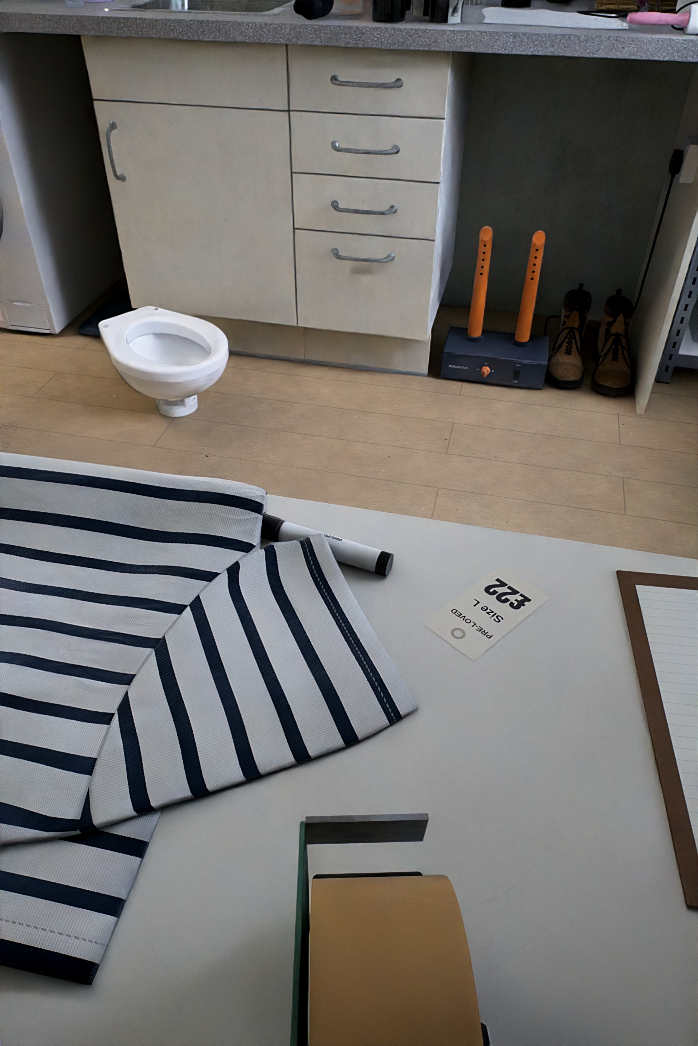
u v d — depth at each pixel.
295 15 1.787
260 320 2.224
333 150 1.878
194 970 0.353
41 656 0.482
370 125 1.822
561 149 2.282
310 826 0.334
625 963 0.356
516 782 0.427
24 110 2.141
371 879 0.268
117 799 0.410
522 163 2.331
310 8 1.695
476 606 0.530
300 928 0.274
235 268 2.138
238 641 0.497
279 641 0.499
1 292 2.405
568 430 2.069
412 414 2.128
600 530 1.752
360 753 0.441
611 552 0.574
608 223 2.382
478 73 2.207
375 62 1.736
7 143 2.093
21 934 0.359
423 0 1.752
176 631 0.498
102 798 0.410
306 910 0.327
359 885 0.261
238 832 0.405
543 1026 0.337
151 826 0.405
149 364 1.922
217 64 1.815
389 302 2.096
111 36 1.831
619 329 2.236
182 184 2.021
